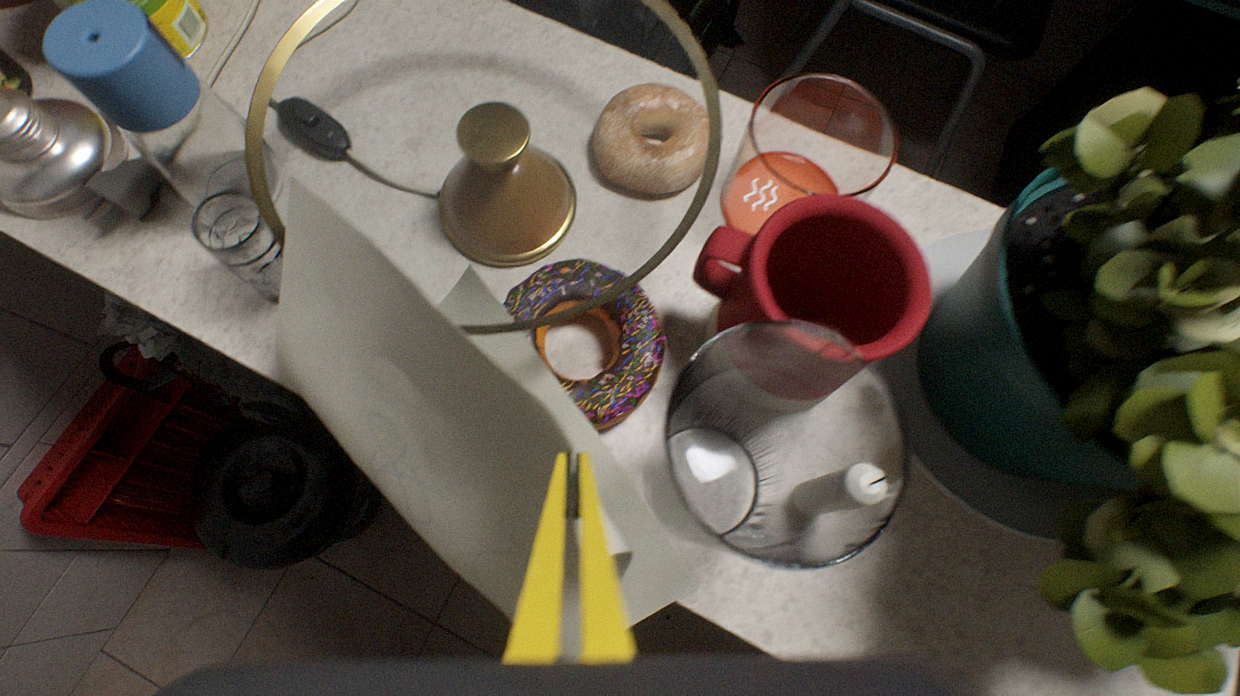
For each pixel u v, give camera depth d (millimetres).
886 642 317
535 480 244
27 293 696
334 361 285
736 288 311
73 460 781
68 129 376
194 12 426
